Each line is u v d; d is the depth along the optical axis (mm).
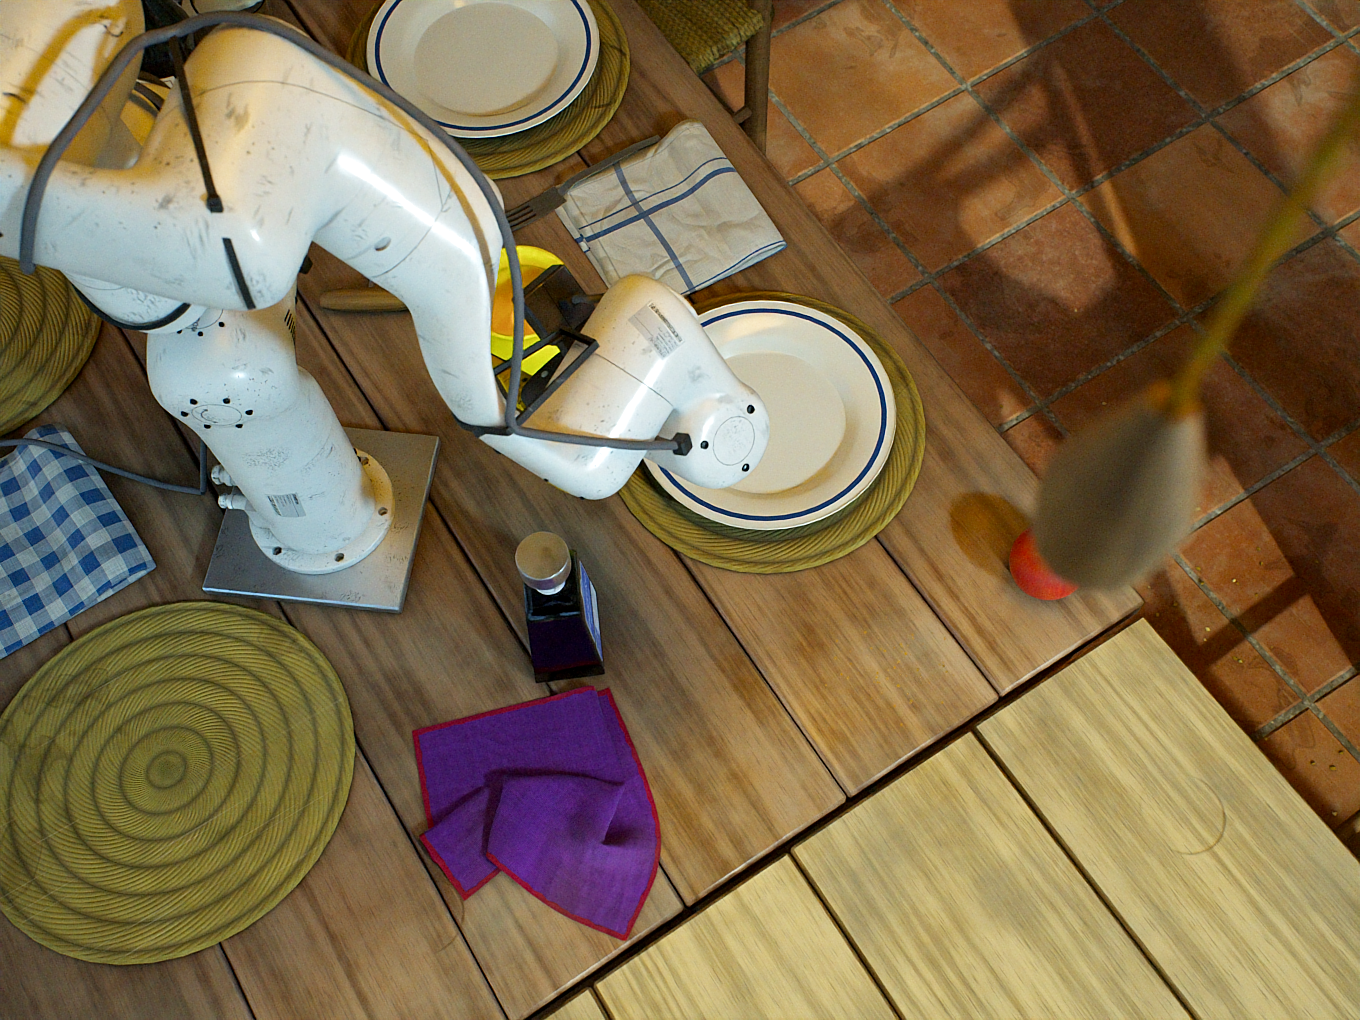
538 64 1443
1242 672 1948
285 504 1107
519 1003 1059
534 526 1230
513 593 1203
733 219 1352
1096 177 2320
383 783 1134
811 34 2463
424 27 1463
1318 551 2025
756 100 2043
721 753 1139
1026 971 1064
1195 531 2041
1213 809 1115
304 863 1101
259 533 1206
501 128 1385
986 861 1099
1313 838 1105
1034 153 2345
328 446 1085
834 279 1339
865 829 1111
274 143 658
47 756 1142
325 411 1069
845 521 1221
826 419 1259
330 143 683
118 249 653
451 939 1080
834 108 2392
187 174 638
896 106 2391
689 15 1885
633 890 1092
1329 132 133
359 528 1197
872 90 2407
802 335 1284
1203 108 2377
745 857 1103
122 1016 1062
